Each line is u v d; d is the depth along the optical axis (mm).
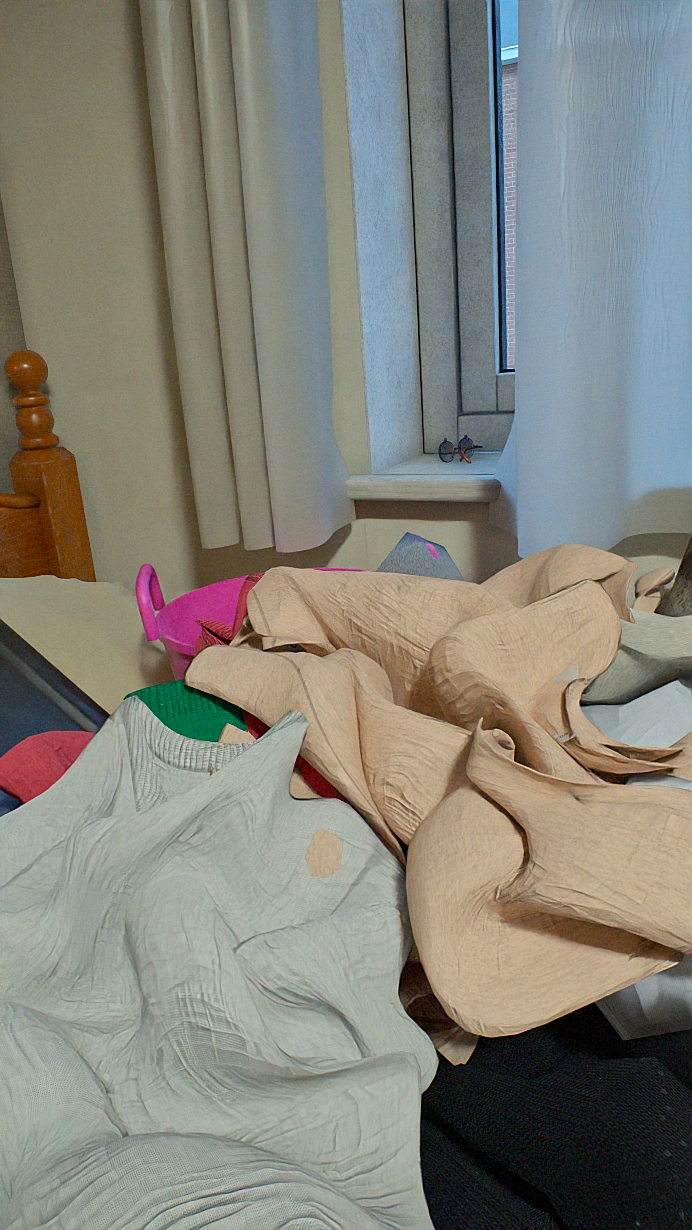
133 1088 339
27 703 792
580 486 796
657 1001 360
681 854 333
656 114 754
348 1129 318
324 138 966
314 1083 318
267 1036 292
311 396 926
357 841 448
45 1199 245
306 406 917
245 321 900
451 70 1077
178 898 342
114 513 1309
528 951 367
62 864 378
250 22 779
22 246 1217
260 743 455
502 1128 334
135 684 956
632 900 324
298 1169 237
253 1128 325
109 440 1264
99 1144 267
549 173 710
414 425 1218
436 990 359
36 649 886
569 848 344
